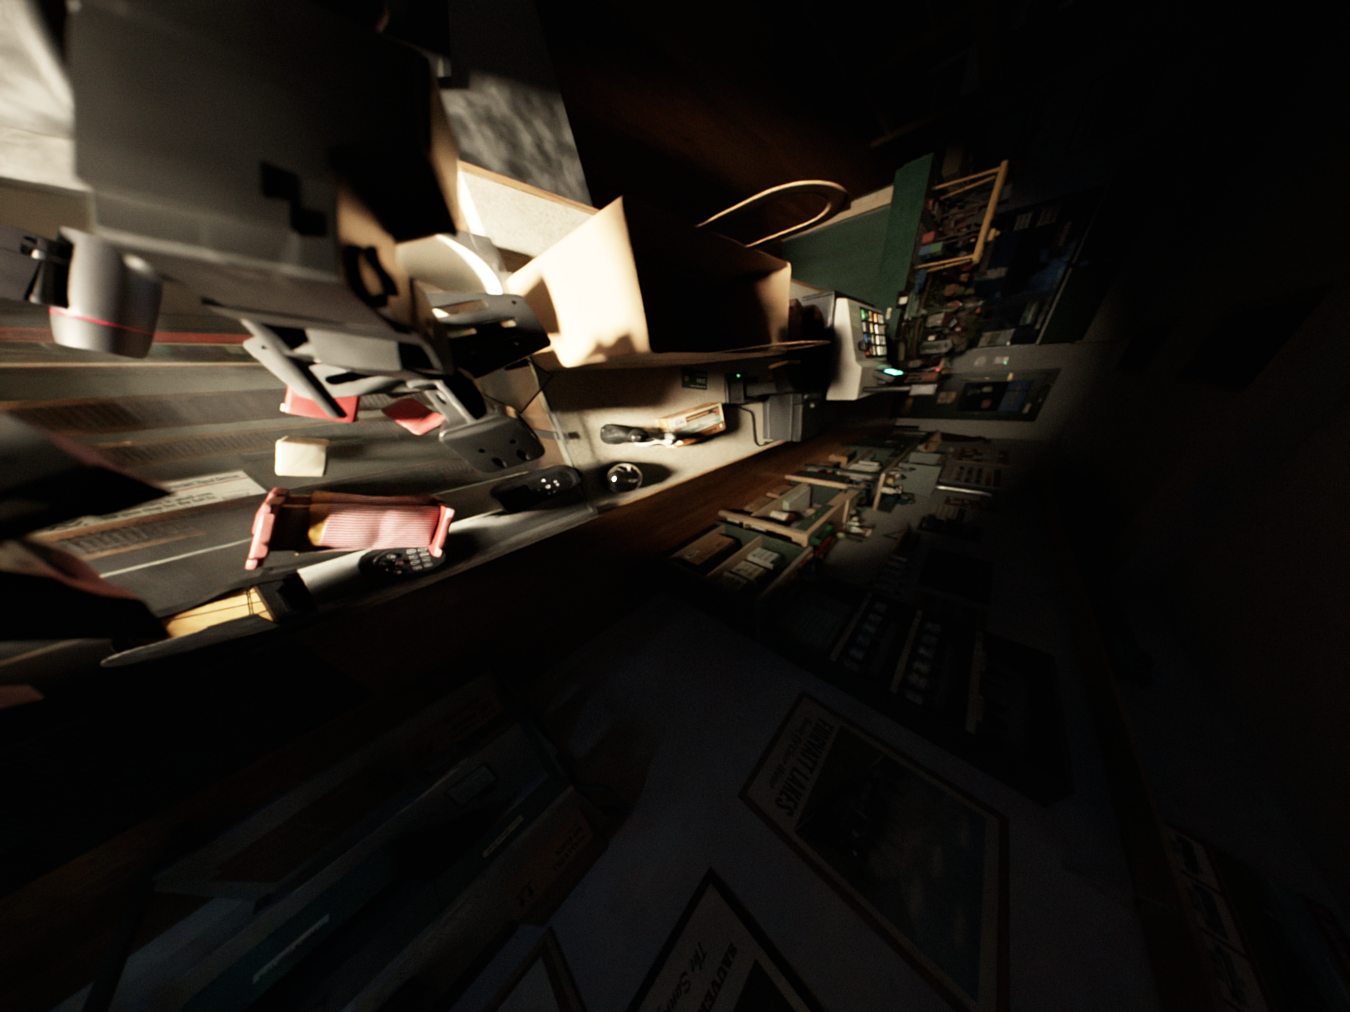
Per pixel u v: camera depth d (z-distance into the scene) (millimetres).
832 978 810
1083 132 3957
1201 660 1498
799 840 1049
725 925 897
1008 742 1262
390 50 96
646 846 1064
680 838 1077
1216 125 3459
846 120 2266
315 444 256
